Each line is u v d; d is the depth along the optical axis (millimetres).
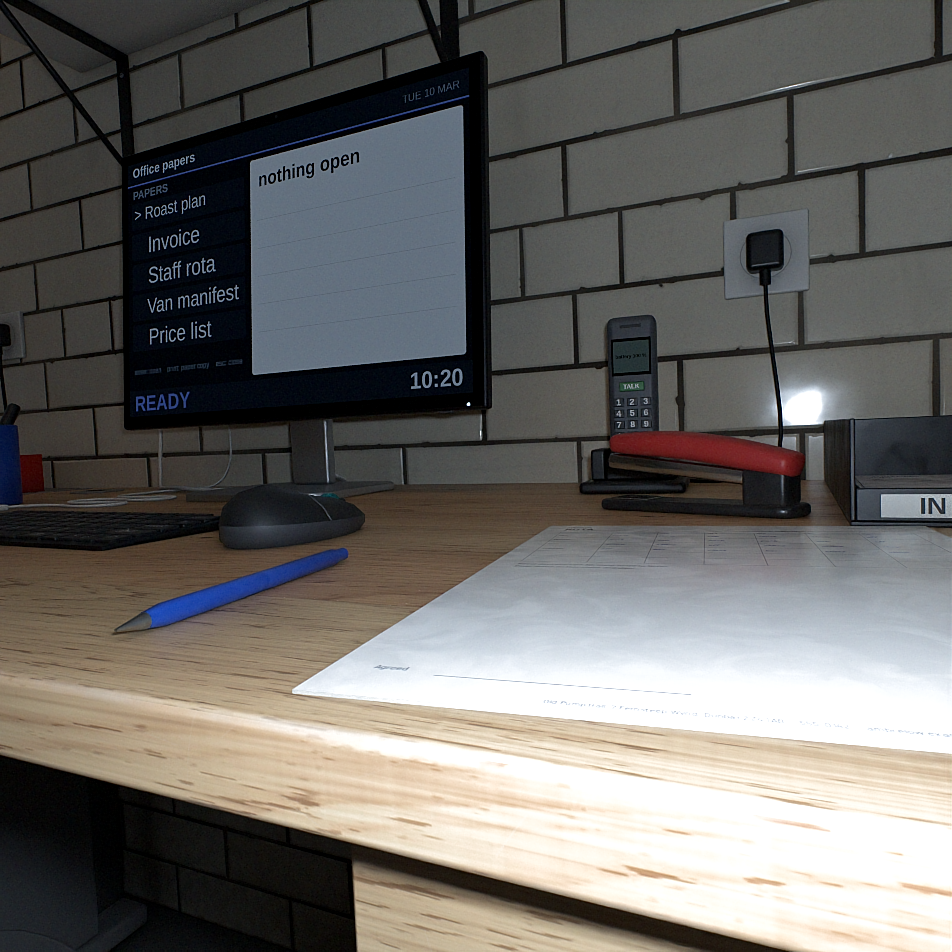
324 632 223
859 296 708
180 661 198
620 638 200
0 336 1242
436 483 928
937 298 680
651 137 782
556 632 208
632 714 146
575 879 125
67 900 1046
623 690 160
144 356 903
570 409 843
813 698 150
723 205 755
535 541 386
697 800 115
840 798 112
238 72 1016
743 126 741
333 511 440
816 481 711
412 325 735
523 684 166
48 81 1187
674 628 207
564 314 838
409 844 140
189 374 869
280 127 808
